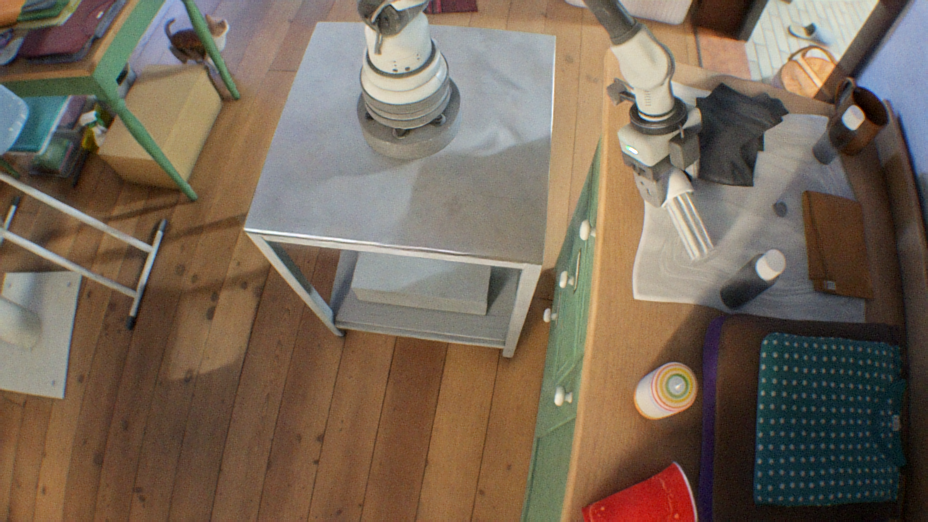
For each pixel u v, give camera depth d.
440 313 1.400
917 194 0.646
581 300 0.941
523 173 0.906
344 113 0.961
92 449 1.389
